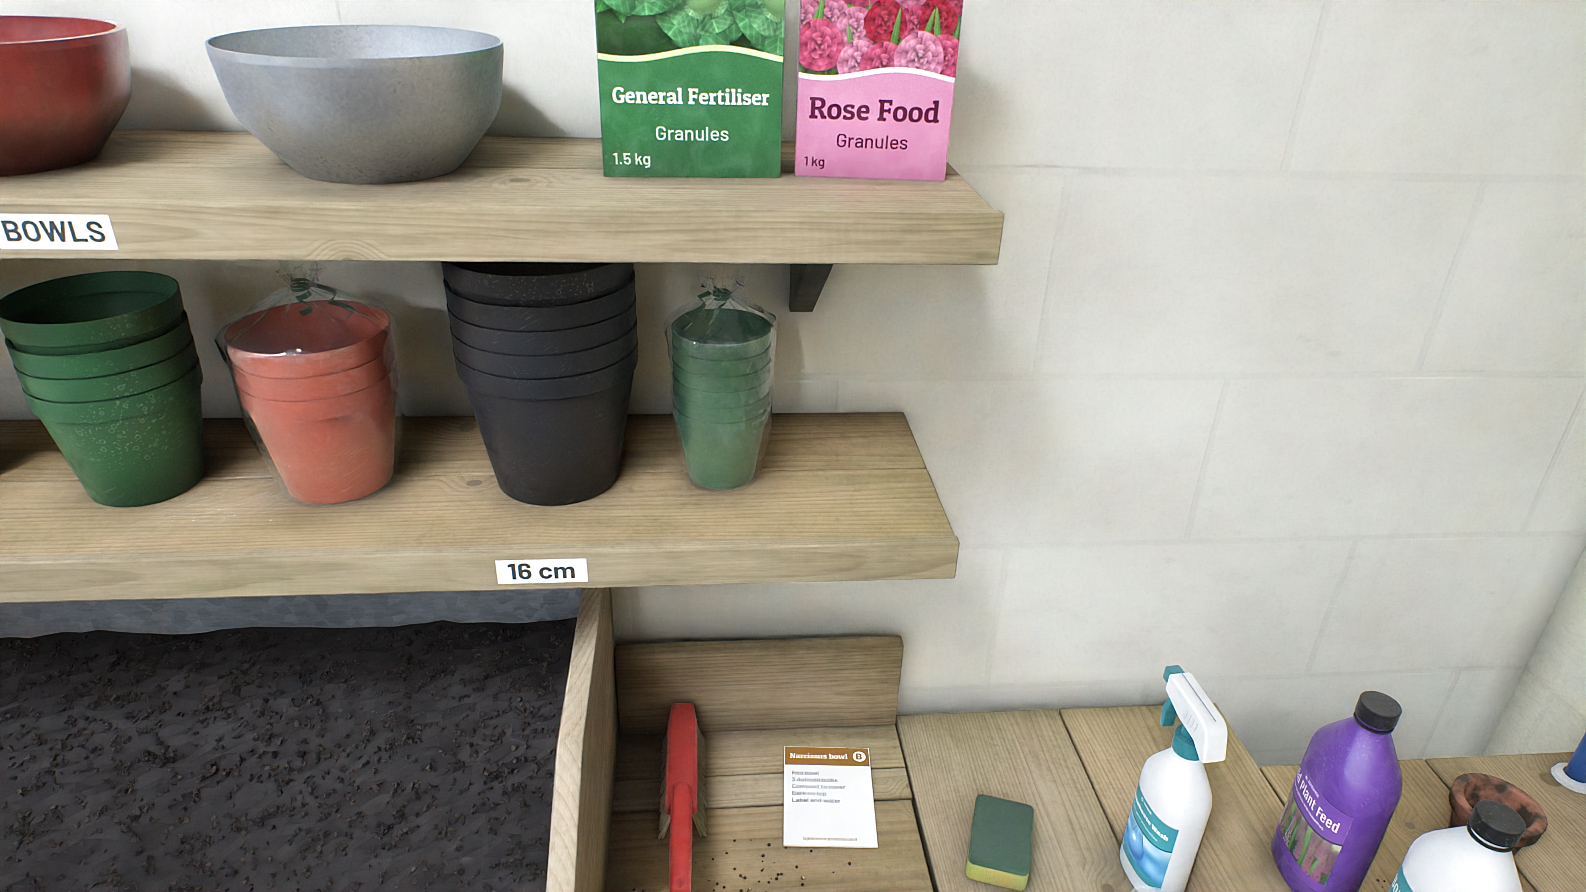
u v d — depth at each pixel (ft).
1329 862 3.358
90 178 2.419
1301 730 4.620
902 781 3.908
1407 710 4.622
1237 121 3.230
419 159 2.448
